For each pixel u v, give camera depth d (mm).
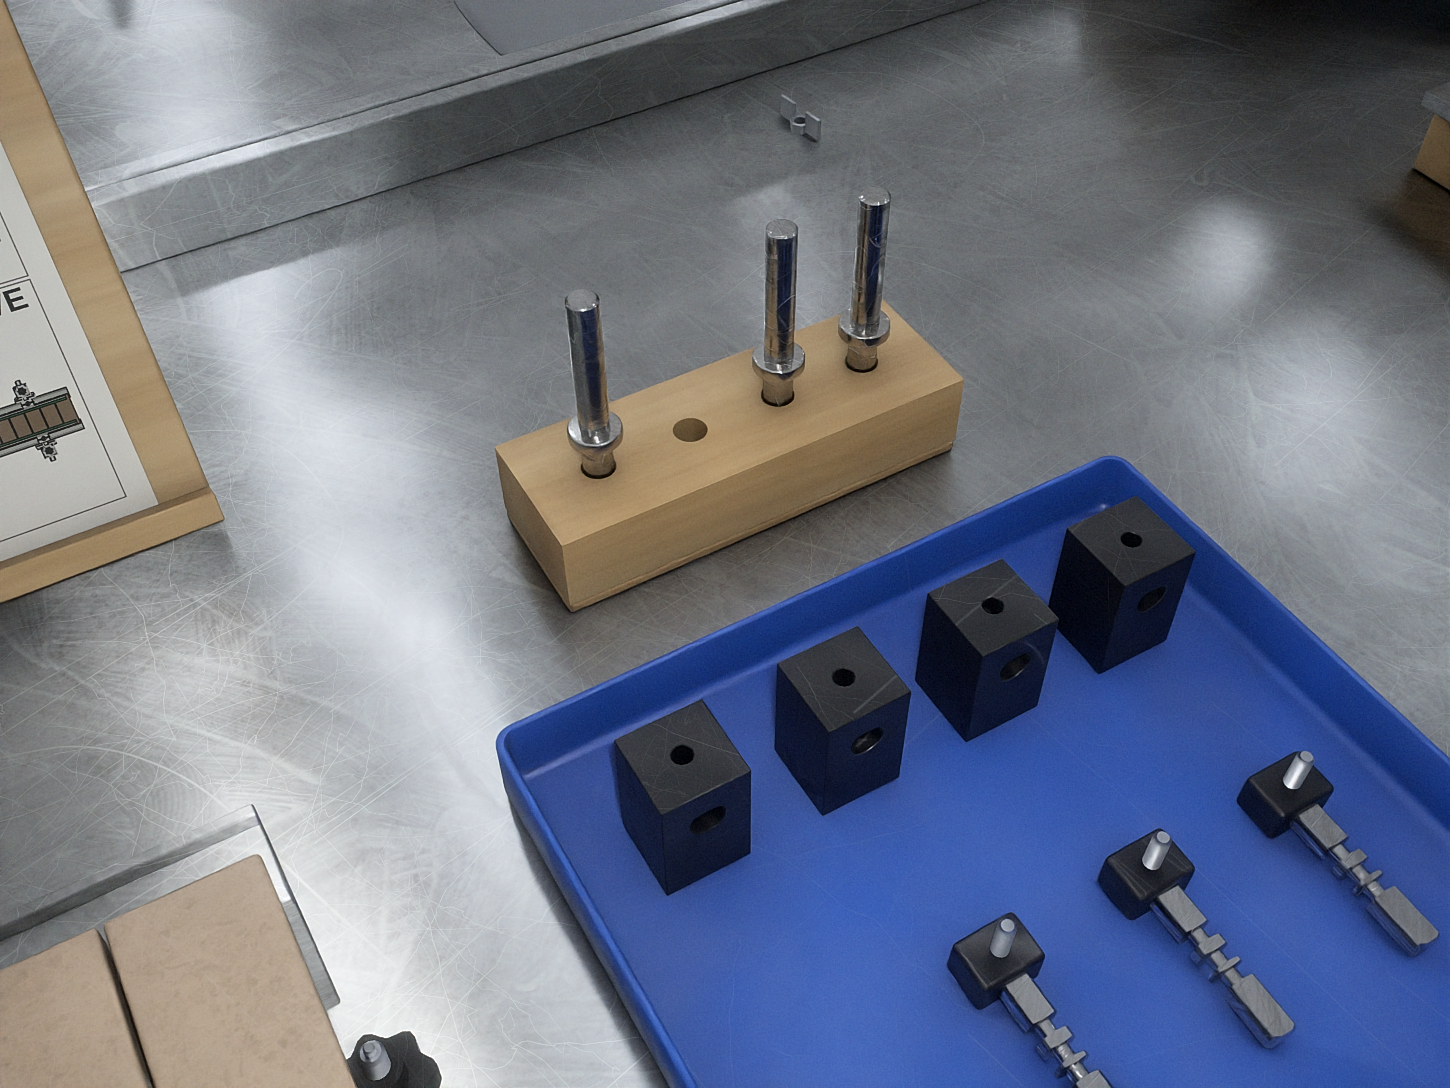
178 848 363
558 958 478
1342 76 826
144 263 717
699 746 468
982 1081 448
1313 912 485
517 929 485
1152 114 803
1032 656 509
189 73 833
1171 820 508
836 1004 464
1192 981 469
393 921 487
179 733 537
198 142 717
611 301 700
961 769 522
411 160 754
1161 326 686
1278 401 652
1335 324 686
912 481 620
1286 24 863
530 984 473
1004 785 517
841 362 610
